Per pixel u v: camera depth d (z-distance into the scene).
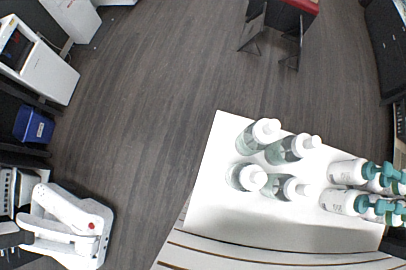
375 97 1.458
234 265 0.238
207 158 0.363
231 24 1.548
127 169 1.330
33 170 1.194
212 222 0.341
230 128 0.374
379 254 0.286
